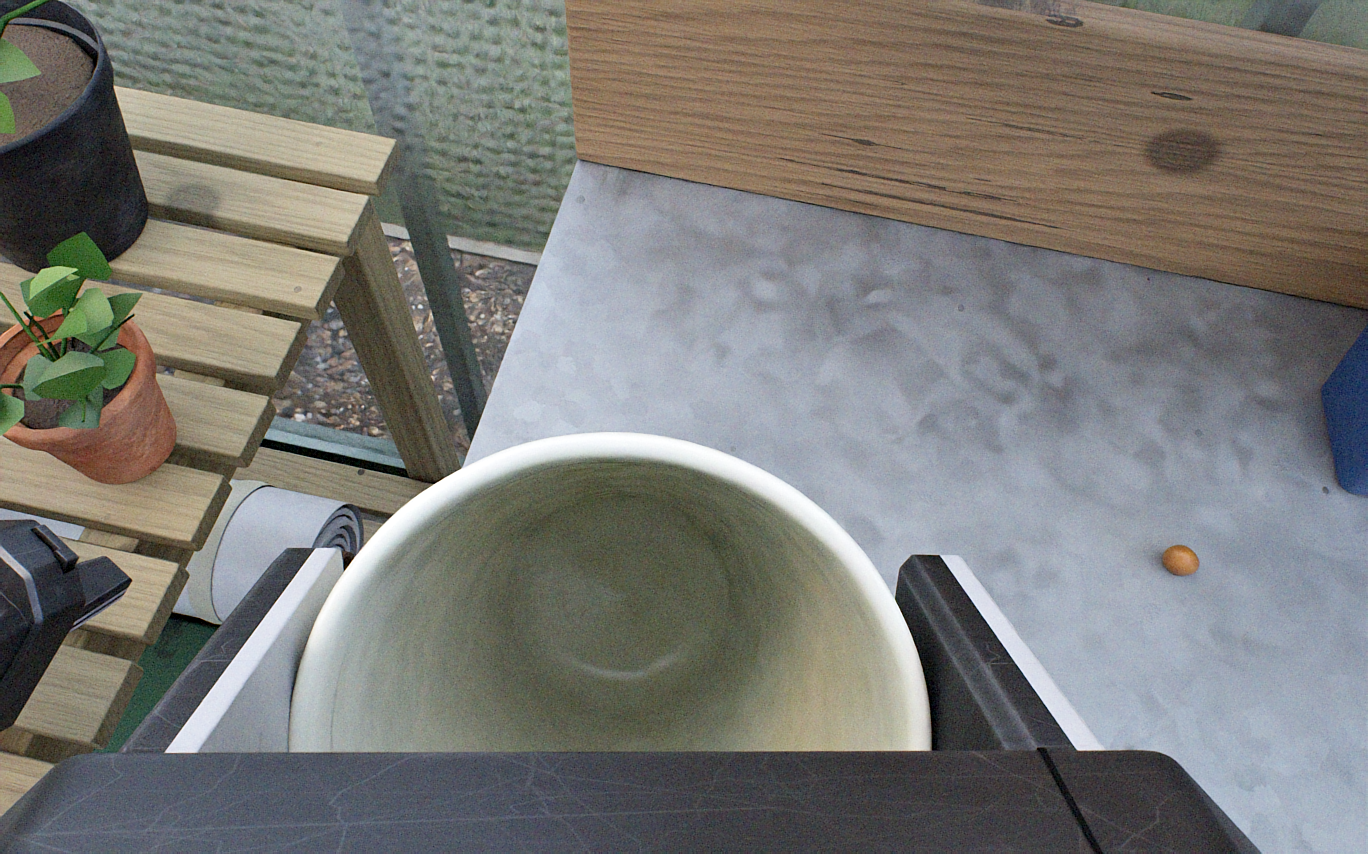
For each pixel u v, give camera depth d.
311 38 1.984
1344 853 0.453
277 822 0.073
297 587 0.129
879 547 0.520
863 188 0.616
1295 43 0.492
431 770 0.079
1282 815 0.461
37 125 0.594
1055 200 0.592
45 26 0.647
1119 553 0.525
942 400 0.568
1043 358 0.586
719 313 0.592
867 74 0.545
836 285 0.607
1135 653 0.497
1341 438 0.550
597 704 0.220
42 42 0.630
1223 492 0.546
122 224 0.677
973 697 0.115
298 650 0.125
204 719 0.101
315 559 0.137
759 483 0.124
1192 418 0.569
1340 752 0.477
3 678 0.435
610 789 0.078
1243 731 0.480
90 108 0.596
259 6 2.012
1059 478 0.546
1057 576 0.516
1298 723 0.483
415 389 1.018
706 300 0.597
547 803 0.076
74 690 0.544
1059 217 0.602
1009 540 0.526
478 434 0.544
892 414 0.562
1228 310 0.611
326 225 0.716
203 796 0.075
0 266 0.685
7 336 0.558
